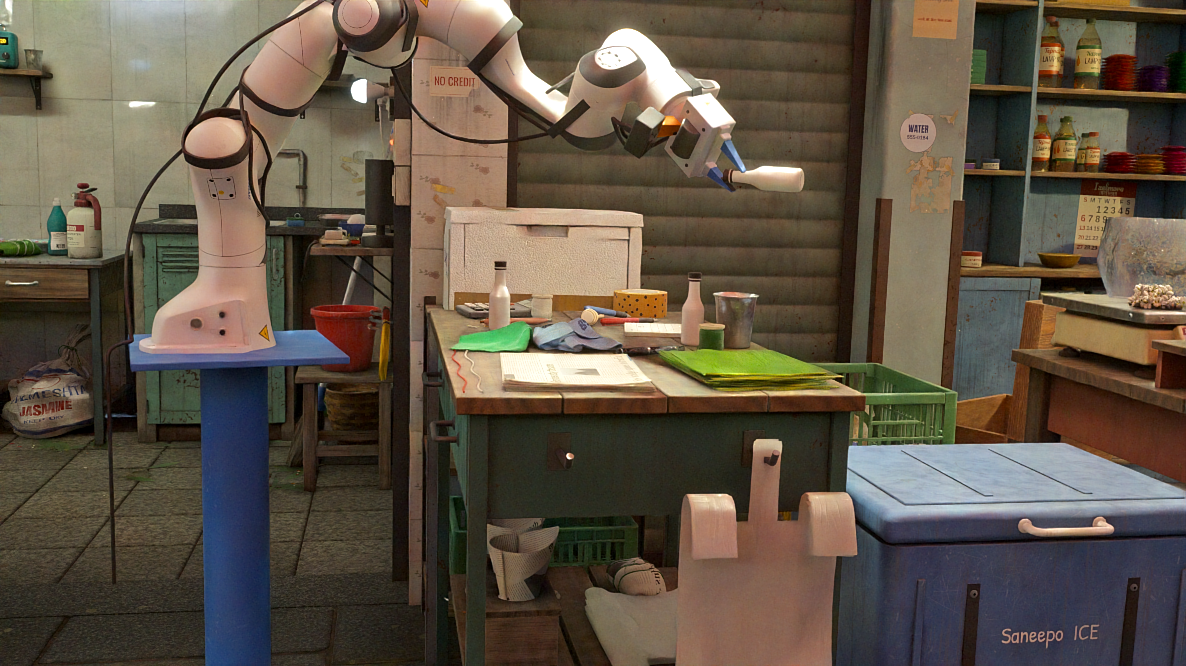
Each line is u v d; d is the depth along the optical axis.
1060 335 2.391
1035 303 3.083
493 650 1.887
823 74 3.067
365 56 1.894
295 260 4.661
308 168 5.016
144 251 4.404
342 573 3.114
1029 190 4.428
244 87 1.904
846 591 1.793
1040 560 1.691
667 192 3.032
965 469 1.890
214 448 1.972
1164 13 4.181
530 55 2.921
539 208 2.694
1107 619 1.727
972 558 1.670
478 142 2.011
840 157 3.102
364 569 3.150
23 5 4.729
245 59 4.909
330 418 4.392
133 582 2.997
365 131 5.037
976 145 4.365
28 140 4.803
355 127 5.027
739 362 1.699
